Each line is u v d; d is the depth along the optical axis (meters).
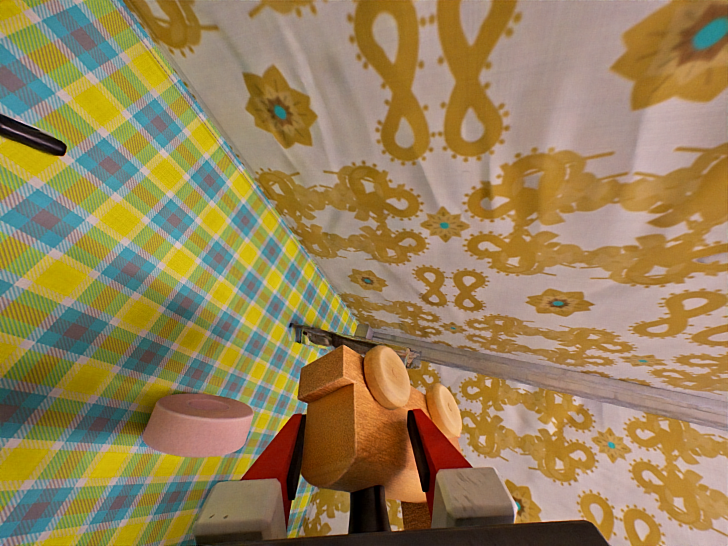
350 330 0.513
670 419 0.384
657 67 0.125
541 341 0.373
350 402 0.092
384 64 0.155
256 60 0.175
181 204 0.214
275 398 0.342
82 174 0.163
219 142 0.237
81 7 0.156
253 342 0.298
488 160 0.184
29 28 0.140
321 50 0.159
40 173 0.148
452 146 0.183
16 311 0.146
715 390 0.342
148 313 0.202
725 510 0.329
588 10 0.117
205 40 0.175
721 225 0.174
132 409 0.200
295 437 0.093
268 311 0.313
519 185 0.192
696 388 0.352
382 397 0.099
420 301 0.383
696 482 0.346
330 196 0.260
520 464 0.401
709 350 0.281
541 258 0.244
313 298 0.391
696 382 0.340
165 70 0.195
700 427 0.371
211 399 0.233
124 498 0.203
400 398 0.102
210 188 0.234
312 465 0.088
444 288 0.335
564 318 0.311
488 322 0.374
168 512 0.234
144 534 0.219
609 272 0.234
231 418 0.199
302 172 0.245
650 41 0.119
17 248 0.144
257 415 0.317
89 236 0.169
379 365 0.102
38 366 0.156
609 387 0.403
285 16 0.151
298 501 0.418
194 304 0.233
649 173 0.161
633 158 0.157
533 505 0.375
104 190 0.172
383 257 0.319
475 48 0.138
